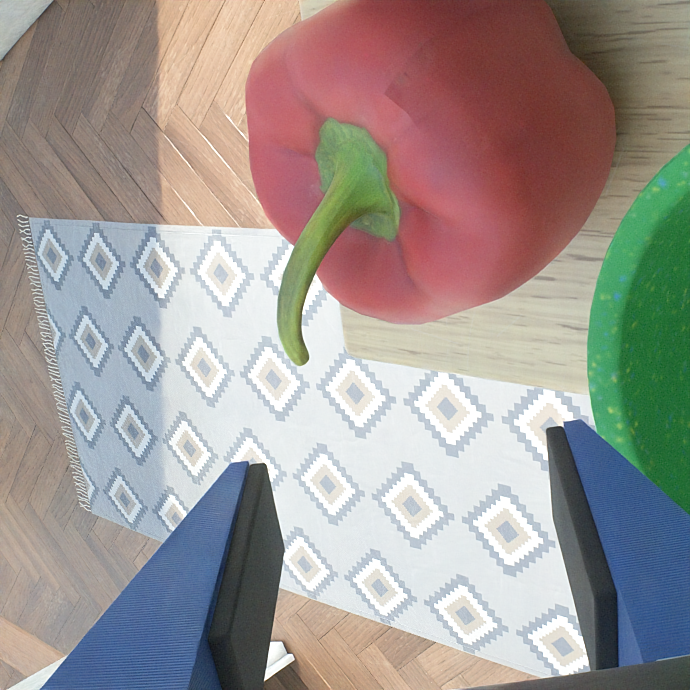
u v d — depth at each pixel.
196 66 1.680
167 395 2.009
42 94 2.001
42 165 2.075
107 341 2.093
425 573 1.683
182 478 2.065
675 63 0.238
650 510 0.093
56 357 2.263
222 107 1.669
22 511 2.643
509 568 1.557
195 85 1.696
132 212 1.915
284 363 1.751
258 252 1.710
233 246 1.748
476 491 1.553
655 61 0.241
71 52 1.896
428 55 0.208
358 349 0.339
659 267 0.153
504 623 1.599
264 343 1.769
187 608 0.090
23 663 3.003
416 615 1.730
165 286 1.906
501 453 1.498
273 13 1.533
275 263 1.691
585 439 0.109
